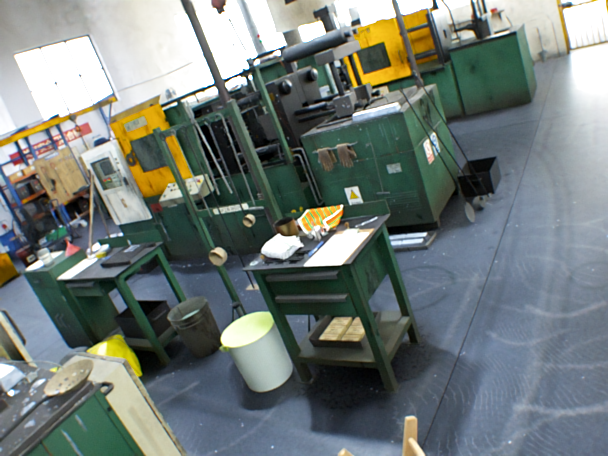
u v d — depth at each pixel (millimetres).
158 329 3622
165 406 3023
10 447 1075
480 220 3853
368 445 2166
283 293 2472
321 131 3987
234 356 2758
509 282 2931
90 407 1247
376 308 3225
